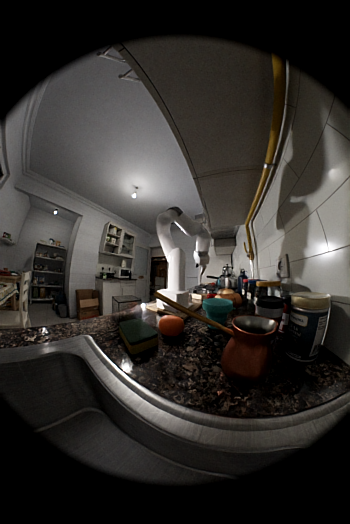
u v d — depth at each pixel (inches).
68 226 76.53
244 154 7.64
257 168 9.02
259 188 10.91
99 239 73.45
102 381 2.16
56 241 62.55
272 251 12.86
